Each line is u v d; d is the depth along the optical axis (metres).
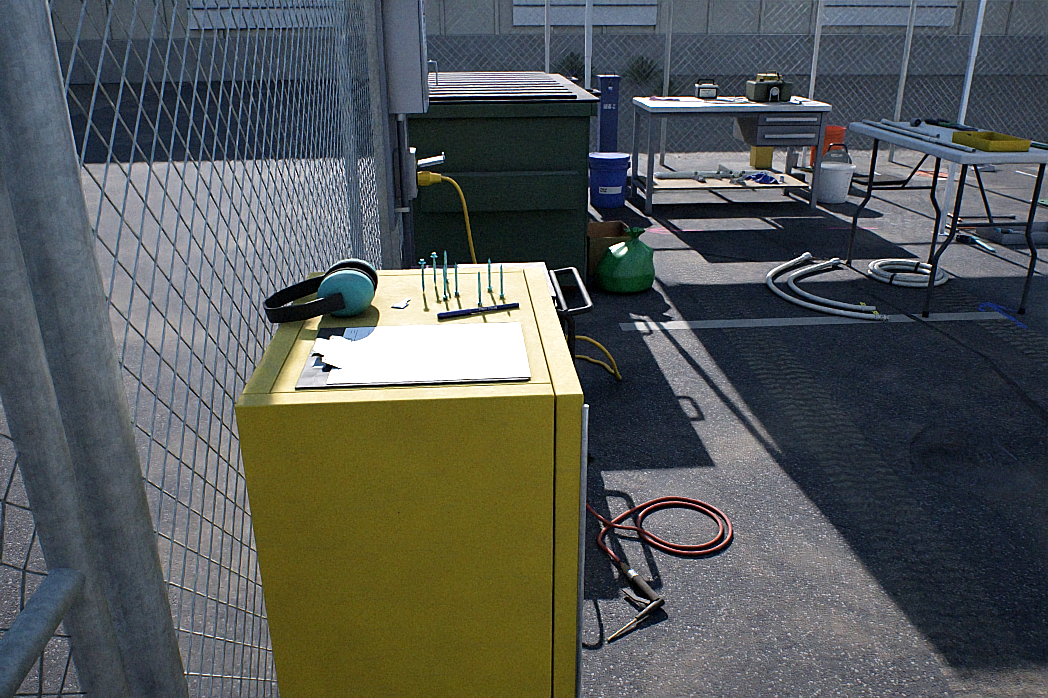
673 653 1.903
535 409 1.108
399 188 3.302
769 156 7.297
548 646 1.262
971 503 2.472
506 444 1.125
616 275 4.246
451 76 4.974
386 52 3.028
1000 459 2.714
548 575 1.212
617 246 4.338
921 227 5.638
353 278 1.349
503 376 1.147
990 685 1.799
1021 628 1.965
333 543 1.163
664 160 8.177
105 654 0.815
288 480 1.120
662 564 2.212
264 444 1.097
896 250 5.095
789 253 5.036
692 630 1.974
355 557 1.174
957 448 2.785
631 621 1.988
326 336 1.294
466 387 1.124
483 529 1.173
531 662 1.271
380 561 1.180
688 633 1.964
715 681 1.821
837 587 2.116
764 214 6.001
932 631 1.961
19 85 0.687
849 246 4.735
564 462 1.145
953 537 2.313
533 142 3.891
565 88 4.157
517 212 4.010
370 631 1.225
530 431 1.120
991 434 2.875
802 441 2.838
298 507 1.137
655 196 6.590
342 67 2.747
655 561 2.224
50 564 0.764
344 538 1.161
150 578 0.897
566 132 3.885
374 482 1.131
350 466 1.119
